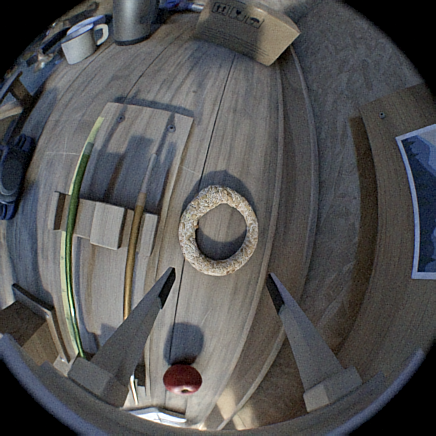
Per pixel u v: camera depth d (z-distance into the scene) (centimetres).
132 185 16.2
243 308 22.0
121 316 15.3
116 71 15.1
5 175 5.8
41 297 11.5
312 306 14.9
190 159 19.6
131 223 13.3
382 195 8.1
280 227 22.4
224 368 21.0
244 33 16.4
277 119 24.8
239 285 21.7
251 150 22.6
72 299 10.9
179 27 18.0
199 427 18.2
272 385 13.5
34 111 9.5
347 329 9.1
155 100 17.8
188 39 19.0
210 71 20.6
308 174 18.3
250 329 22.1
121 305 15.4
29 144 9.8
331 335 10.6
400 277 5.1
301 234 18.1
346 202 13.7
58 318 12.4
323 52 12.7
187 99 19.4
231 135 21.6
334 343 9.7
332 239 15.0
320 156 18.3
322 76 15.4
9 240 9.2
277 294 7.8
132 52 15.5
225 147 21.2
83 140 14.7
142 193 12.9
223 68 21.5
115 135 15.3
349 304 10.3
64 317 12.9
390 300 5.3
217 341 20.6
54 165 13.2
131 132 16.0
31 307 9.2
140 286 16.3
